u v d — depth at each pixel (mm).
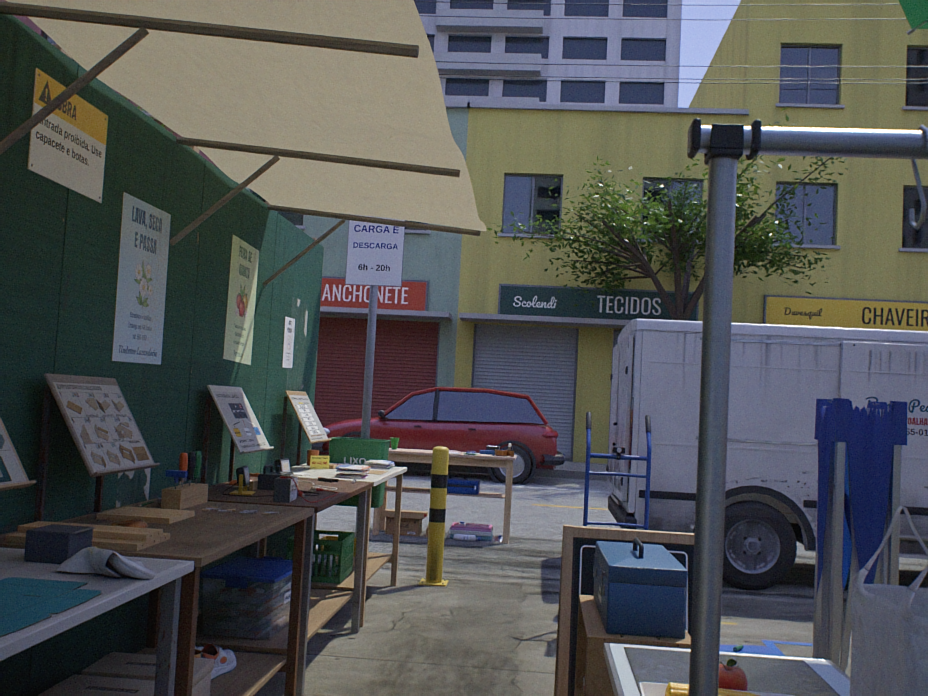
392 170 3812
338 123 3112
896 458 3405
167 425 3781
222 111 3230
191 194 3917
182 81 2946
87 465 2714
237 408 4310
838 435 3415
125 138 3288
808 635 5211
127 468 2905
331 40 2401
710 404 804
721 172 816
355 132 3204
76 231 2978
